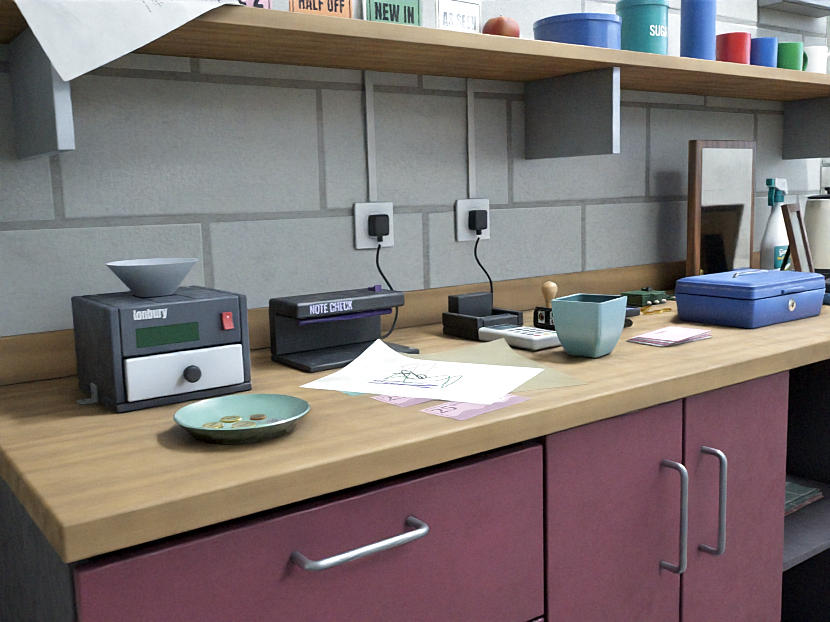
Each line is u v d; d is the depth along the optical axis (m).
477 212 1.650
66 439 0.909
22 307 1.207
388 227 1.528
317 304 1.247
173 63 1.304
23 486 0.788
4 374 1.182
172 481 0.763
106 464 0.818
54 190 1.219
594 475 1.071
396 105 1.557
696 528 1.216
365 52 1.312
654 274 2.018
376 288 1.349
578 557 1.068
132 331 1.012
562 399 1.020
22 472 0.802
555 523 1.036
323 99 1.466
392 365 1.244
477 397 1.036
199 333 1.063
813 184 2.444
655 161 2.013
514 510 0.991
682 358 1.241
